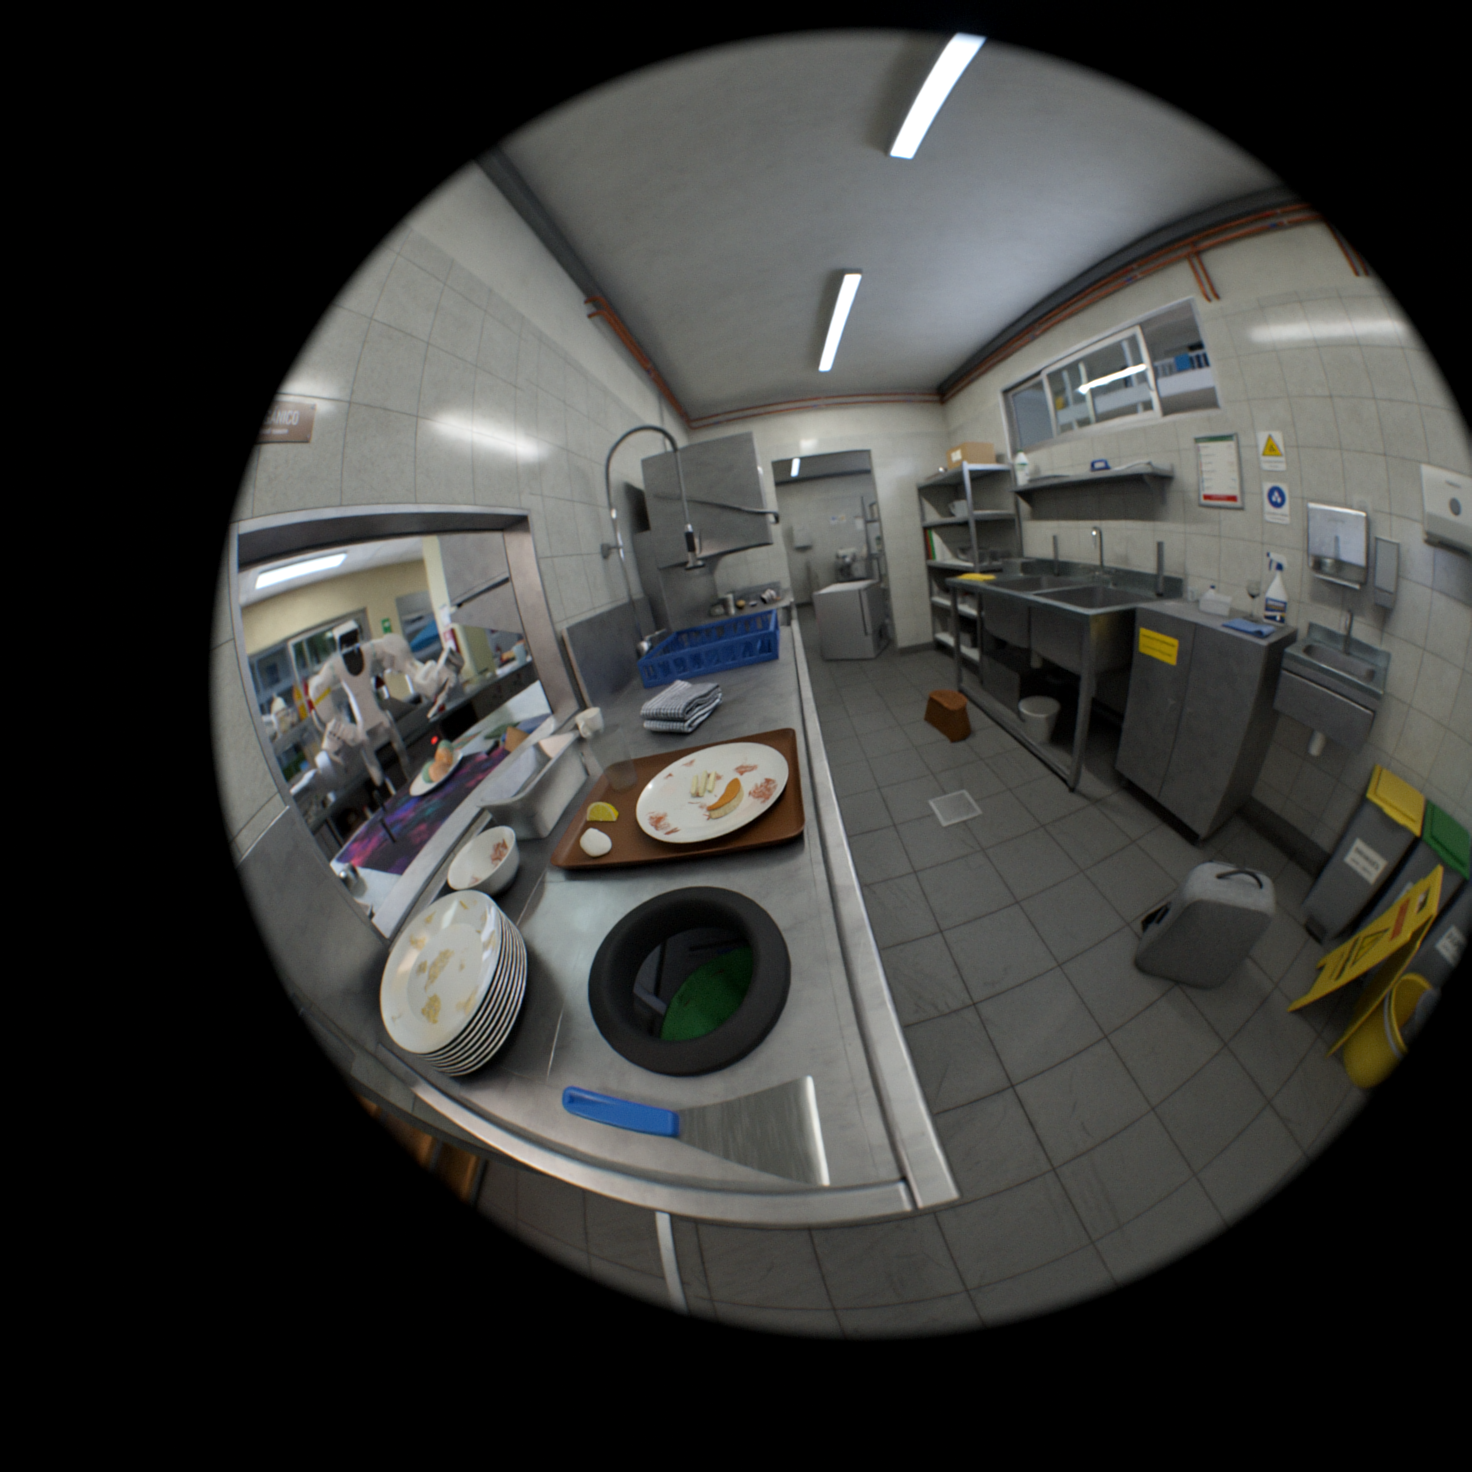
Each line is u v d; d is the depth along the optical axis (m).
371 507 0.176
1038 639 1.706
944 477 2.681
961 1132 0.443
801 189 0.505
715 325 1.395
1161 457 1.203
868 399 2.893
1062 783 1.677
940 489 3.340
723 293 1.114
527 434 0.623
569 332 0.676
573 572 0.952
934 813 1.672
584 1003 0.215
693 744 0.741
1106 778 1.624
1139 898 0.975
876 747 2.298
